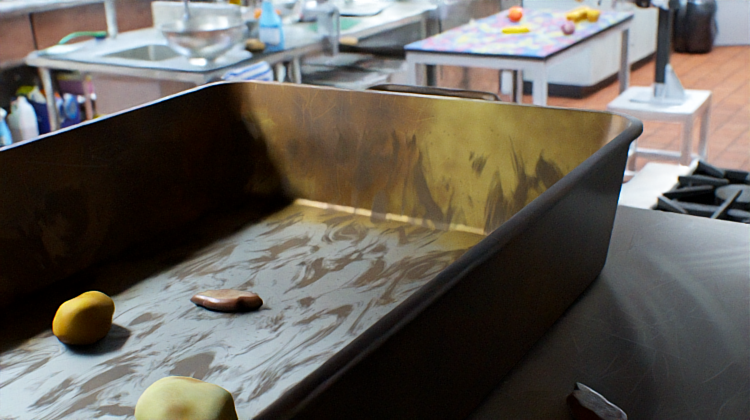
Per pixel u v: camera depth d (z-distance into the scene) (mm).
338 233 680
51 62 4217
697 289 574
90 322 528
